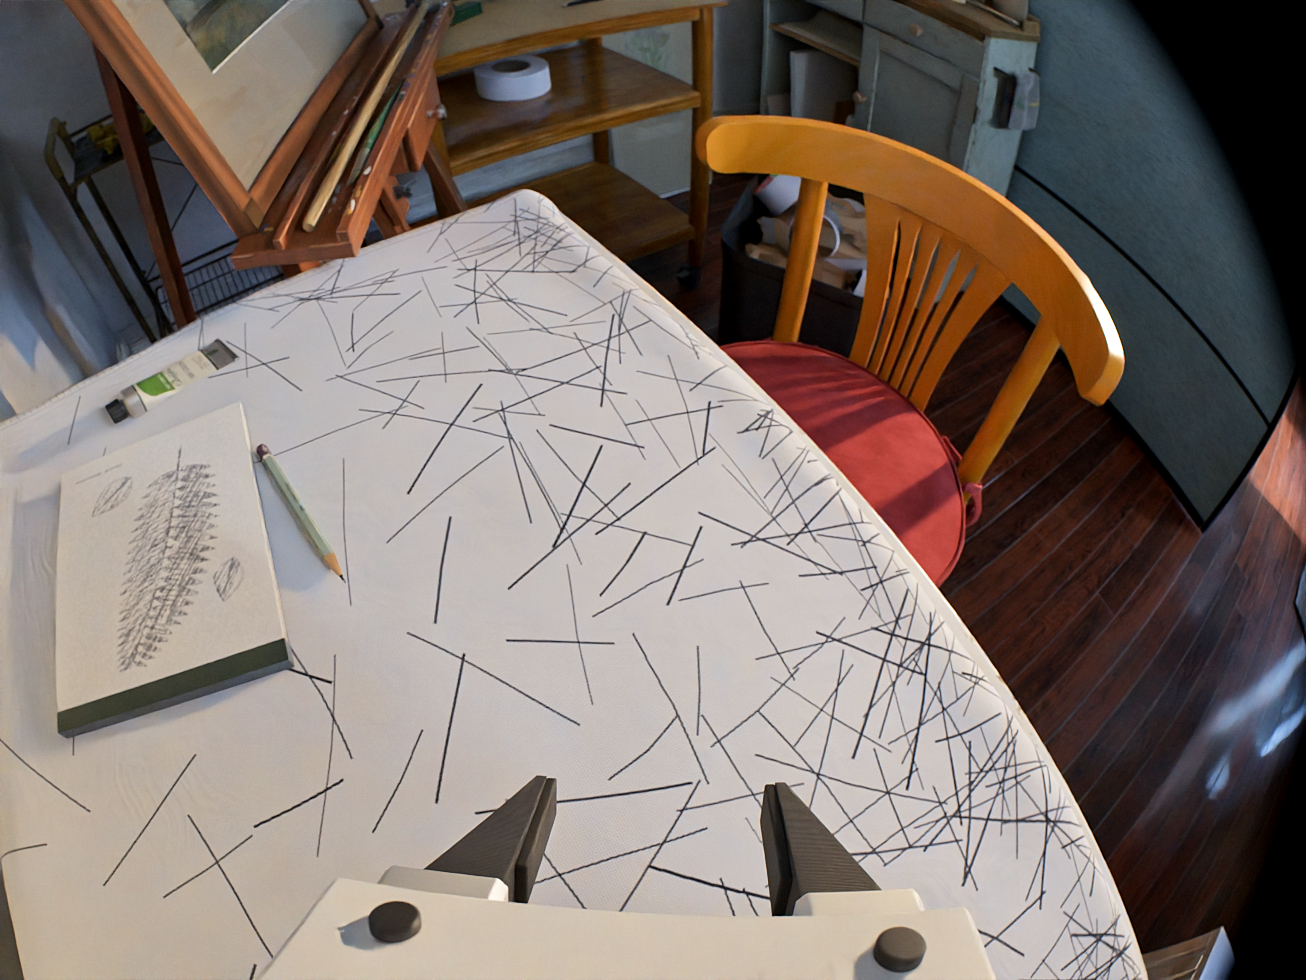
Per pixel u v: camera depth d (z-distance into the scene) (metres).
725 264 0.947
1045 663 0.912
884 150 0.542
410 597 0.393
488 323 0.498
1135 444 1.041
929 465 0.645
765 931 0.064
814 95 1.384
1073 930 0.201
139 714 0.387
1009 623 0.972
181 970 0.308
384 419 0.468
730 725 0.315
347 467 0.453
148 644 0.402
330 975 0.068
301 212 0.569
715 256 1.622
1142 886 0.631
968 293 0.559
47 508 0.502
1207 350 0.696
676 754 0.315
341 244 0.531
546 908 0.075
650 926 0.069
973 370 1.265
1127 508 0.981
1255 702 0.630
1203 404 0.762
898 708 0.294
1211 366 0.699
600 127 1.152
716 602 0.350
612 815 0.308
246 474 0.455
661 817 0.301
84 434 0.537
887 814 0.270
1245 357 0.571
